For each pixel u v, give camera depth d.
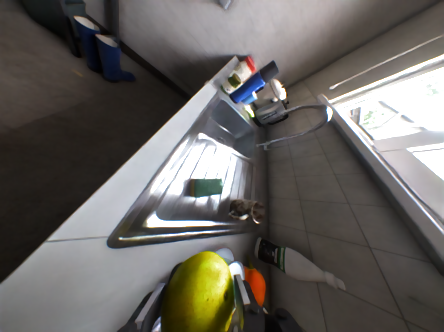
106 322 0.137
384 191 0.318
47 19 0.690
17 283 0.109
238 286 0.094
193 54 0.996
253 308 0.073
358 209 0.345
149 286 0.173
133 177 0.200
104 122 0.798
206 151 0.357
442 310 0.206
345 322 0.256
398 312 0.228
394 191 0.283
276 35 0.813
